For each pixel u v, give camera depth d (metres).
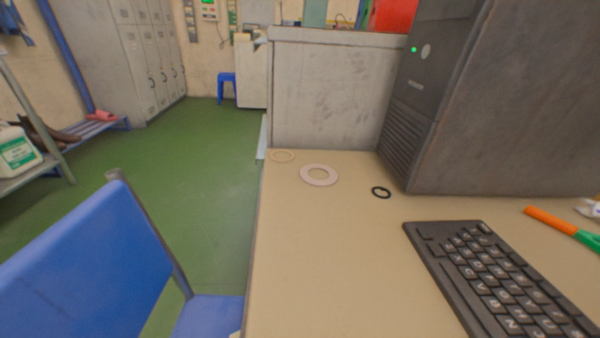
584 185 0.455
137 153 1.954
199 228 1.294
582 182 0.451
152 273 0.381
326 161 0.556
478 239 0.341
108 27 1.936
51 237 0.247
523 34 0.311
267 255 0.321
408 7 0.637
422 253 0.327
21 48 1.696
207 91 3.437
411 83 0.434
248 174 1.784
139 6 2.221
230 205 1.472
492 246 0.337
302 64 0.516
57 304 0.246
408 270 0.314
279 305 0.264
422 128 0.393
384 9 0.636
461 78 0.336
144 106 2.321
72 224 0.265
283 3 2.910
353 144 0.629
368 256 0.329
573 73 0.341
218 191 1.585
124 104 2.269
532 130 0.387
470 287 0.280
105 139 2.135
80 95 2.152
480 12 0.296
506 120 0.375
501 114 0.369
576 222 0.424
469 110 0.363
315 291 0.281
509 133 0.388
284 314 0.256
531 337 0.239
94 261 0.285
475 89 0.346
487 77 0.337
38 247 0.236
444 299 0.283
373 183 0.488
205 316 0.494
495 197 0.472
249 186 1.655
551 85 0.349
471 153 0.406
